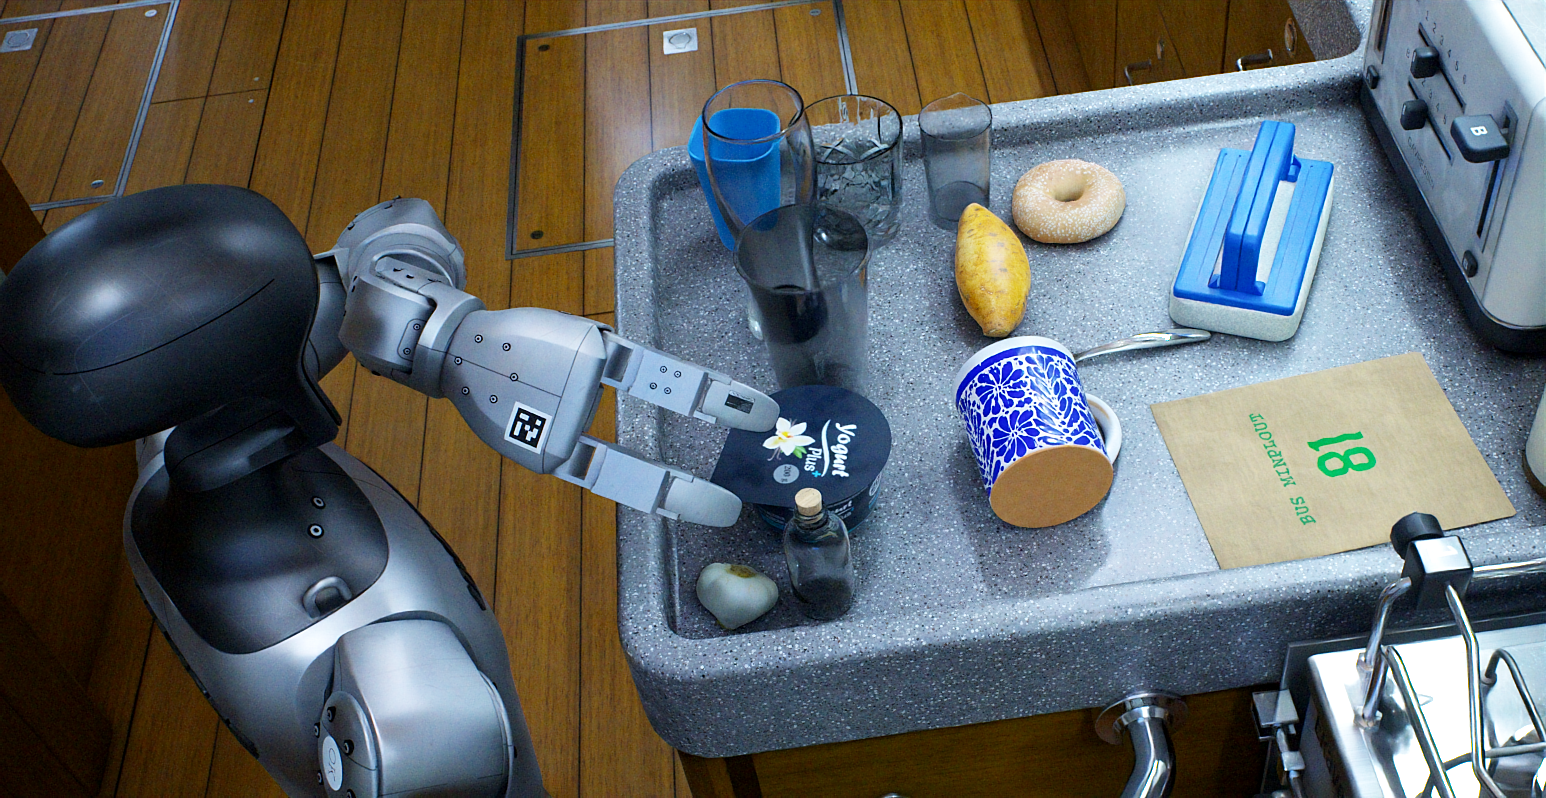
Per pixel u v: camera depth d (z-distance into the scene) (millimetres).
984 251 1177
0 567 2017
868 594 1047
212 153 2953
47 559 2135
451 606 840
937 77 2928
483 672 867
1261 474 1084
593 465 887
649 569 1037
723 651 991
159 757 2117
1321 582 989
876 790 1135
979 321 1174
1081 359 1160
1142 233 1248
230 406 816
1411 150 1201
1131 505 1077
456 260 1019
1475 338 1150
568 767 2059
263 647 797
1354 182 1267
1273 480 1080
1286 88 1308
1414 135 1191
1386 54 1225
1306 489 1073
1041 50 2955
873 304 1221
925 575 1054
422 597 826
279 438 796
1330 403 1120
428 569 847
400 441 2450
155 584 843
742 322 1220
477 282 2668
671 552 1081
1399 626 1023
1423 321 1164
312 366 993
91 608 2236
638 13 3134
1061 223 1229
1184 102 1308
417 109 2990
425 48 3115
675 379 875
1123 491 1086
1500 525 1043
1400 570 990
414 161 2890
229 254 708
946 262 1244
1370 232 1229
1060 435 1016
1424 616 1018
